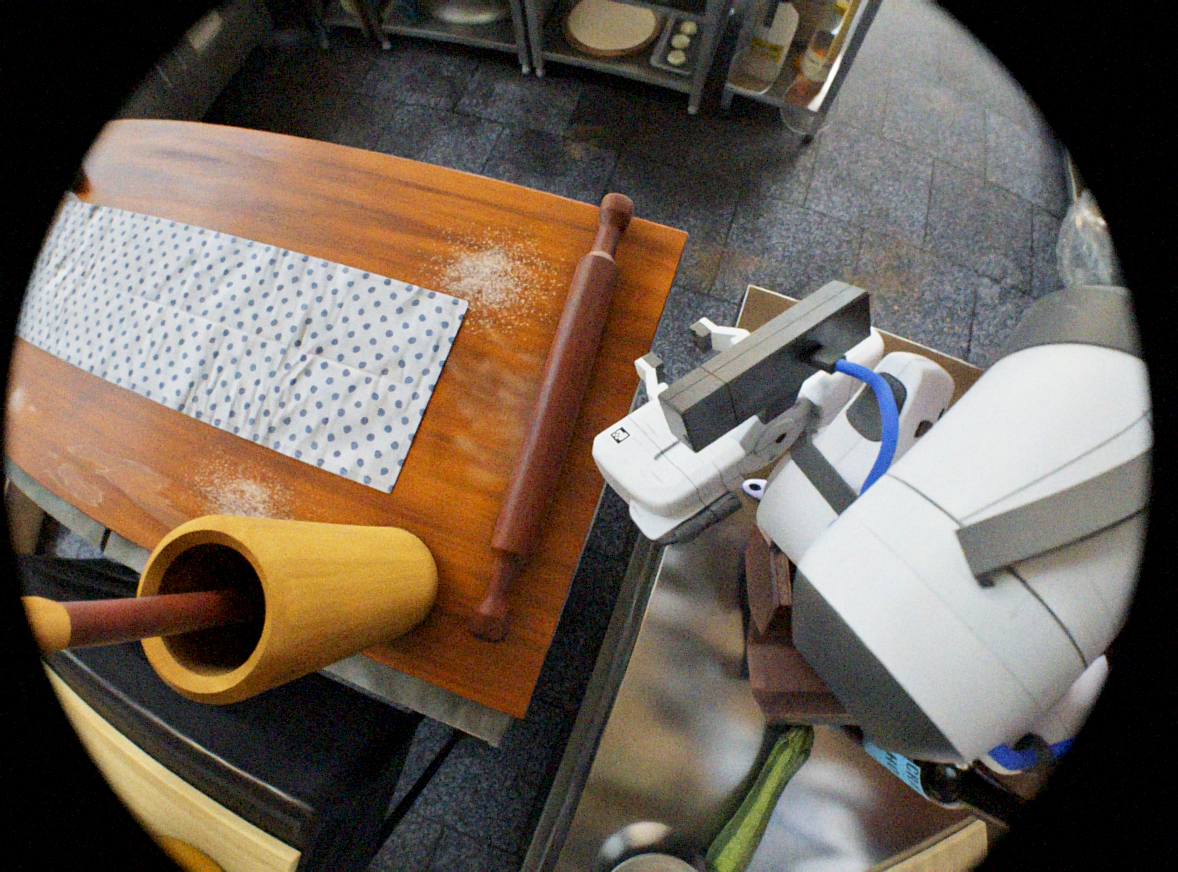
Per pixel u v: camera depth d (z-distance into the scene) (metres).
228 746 0.442
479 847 1.178
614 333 0.538
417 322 0.546
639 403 1.379
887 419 0.204
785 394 0.262
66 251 0.594
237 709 0.514
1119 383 0.114
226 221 0.585
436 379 0.533
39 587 0.515
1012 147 1.517
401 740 0.621
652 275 0.549
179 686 0.239
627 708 0.476
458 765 1.219
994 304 1.403
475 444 0.520
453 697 0.538
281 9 1.753
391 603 0.380
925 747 0.136
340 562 0.316
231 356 0.548
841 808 0.449
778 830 0.448
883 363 0.230
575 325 0.492
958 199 1.475
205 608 0.238
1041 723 0.141
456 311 0.547
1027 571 0.120
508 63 1.623
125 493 0.523
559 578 0.492
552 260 0.557
